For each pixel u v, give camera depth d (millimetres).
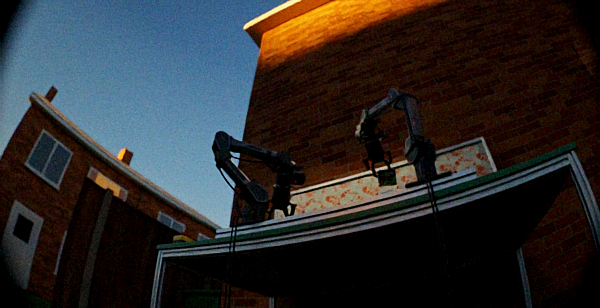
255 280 1444
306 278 1371
